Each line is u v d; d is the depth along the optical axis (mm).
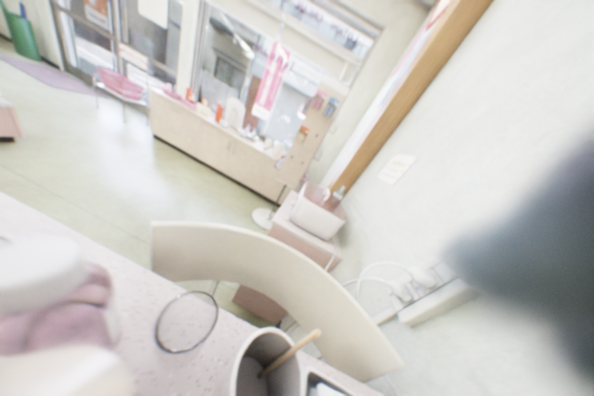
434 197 347
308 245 582
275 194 1962
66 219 807
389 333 286
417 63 629
